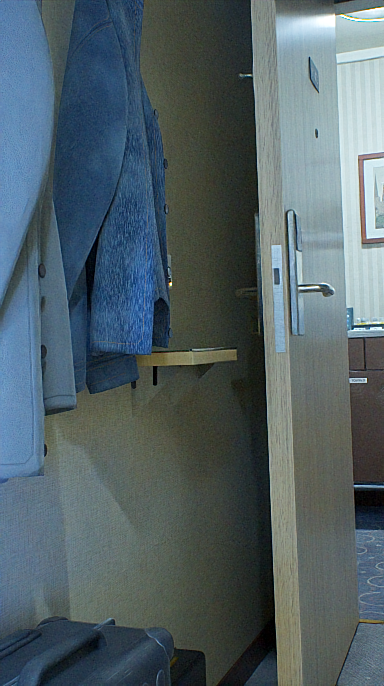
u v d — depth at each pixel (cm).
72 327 131.5
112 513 156.5
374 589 307.8
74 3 150.1
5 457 94.2
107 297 129.2
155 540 174.9
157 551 175.7
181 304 194.4
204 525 203.2
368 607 287.3
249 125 254.1
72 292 132.8
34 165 96.8
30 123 96.9
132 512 164.8
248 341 244.3
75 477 143.7
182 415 192.3
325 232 235.2
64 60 145.8
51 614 134.5
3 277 94.8
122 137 129.0
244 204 245.9
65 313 108.3
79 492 144.8
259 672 234.1
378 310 461.6
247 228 247.8
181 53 200.9
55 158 133.9
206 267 211.9
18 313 98.3
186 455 193.7
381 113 460.0
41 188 97.9
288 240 182.7
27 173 96.3
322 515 212.2
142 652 110.5
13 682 100.1
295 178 195.0
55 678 101.0
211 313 214.2
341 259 264.4
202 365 182.2
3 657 108.3
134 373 141.9
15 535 125.6
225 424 221.4
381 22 422.0
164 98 189.4
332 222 248.8
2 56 96.5
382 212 459.1
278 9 183.6
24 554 127.7
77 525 143.7
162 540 178.4
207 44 219.5
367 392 403.1
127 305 129.0
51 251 107.9
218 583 211.2
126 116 129.8
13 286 98.5
